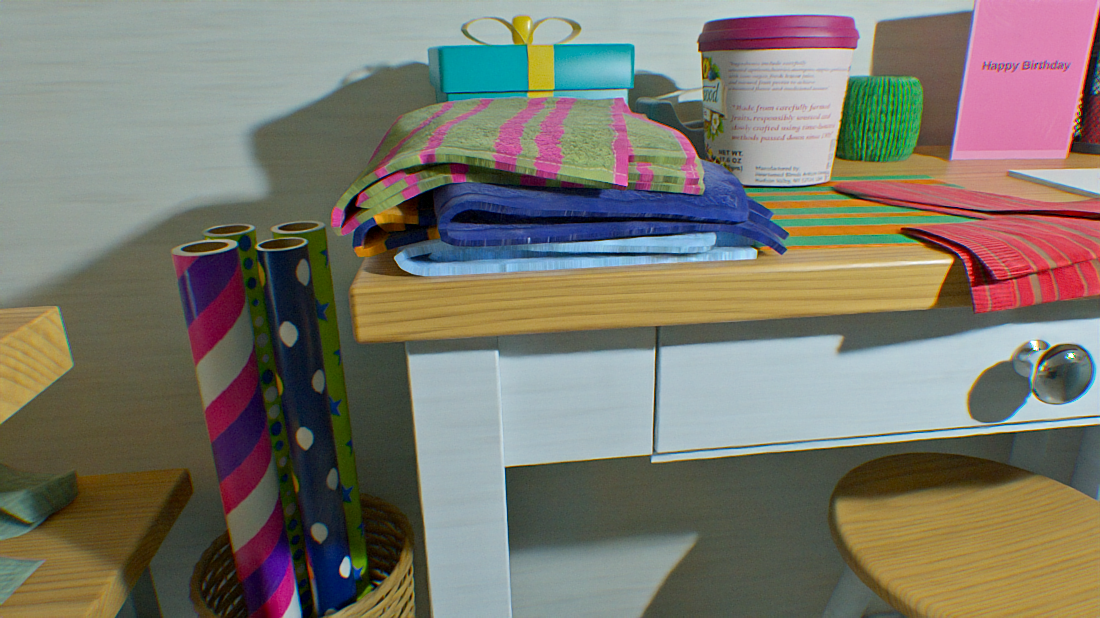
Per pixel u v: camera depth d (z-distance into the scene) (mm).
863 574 592
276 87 647
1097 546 609
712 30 500
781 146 495
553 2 655
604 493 838
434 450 362
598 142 320
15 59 612
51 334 286
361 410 762
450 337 323
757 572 908
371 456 782
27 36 608
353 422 766
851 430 408
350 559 649
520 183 315
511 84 490
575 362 372
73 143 640
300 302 551
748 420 396
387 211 324
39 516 622
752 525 883
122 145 646
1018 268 335
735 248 346
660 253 339
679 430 393
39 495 630
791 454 855
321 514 610
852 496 680
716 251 342
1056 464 804
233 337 551
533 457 387
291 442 589
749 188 510
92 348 702
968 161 626
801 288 338
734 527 880
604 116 377
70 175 648
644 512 854
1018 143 634
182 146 653
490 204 303
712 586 906
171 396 729
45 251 667
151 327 703
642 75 687
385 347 743
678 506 858
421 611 858
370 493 797
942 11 706
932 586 565
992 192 492
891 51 712
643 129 352
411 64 656
